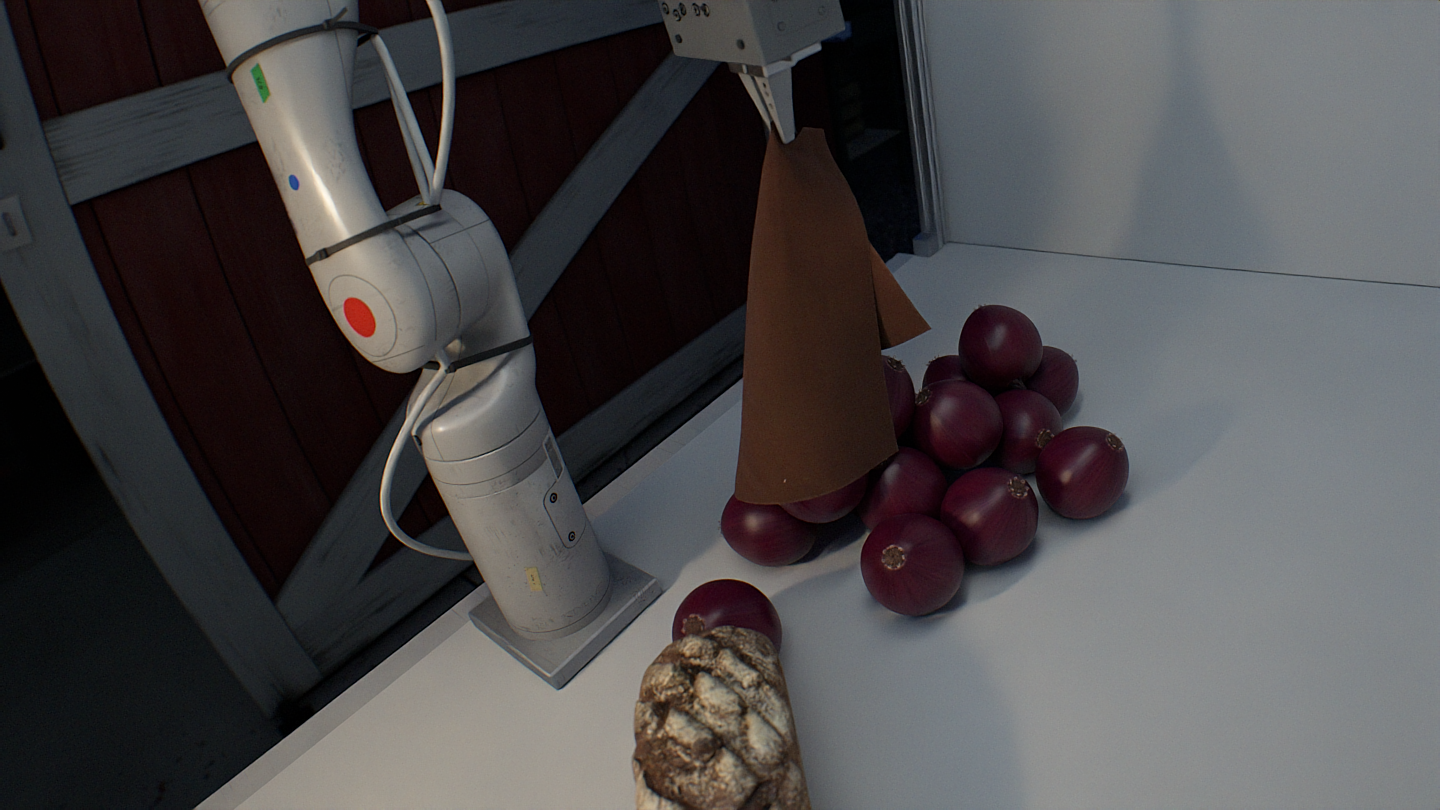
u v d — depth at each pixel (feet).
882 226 11.233
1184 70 3.020
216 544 3.392
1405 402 2.165
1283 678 1.375
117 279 3.032
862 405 1.772
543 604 1.553
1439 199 2.682
